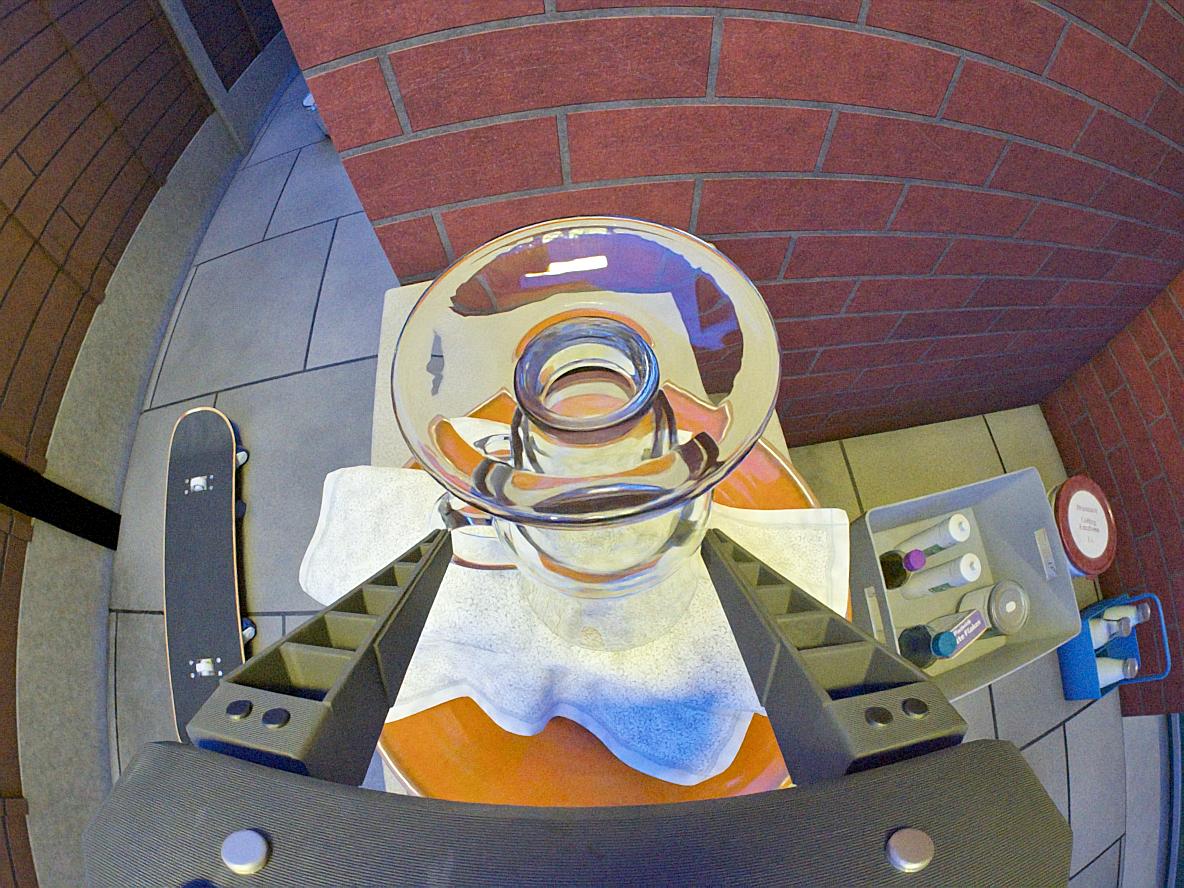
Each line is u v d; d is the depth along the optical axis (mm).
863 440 995
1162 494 598
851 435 990
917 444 982
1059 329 661
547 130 333
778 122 336
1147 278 507
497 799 223
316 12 212
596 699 249
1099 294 559
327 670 81
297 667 81
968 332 653
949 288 547
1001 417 993
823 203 418
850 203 418
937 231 450
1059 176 351
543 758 250
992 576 827
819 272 512
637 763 221
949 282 536
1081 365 818
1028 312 607
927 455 969
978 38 235
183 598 835
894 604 836
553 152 352
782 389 760
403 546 228
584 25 257
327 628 94
